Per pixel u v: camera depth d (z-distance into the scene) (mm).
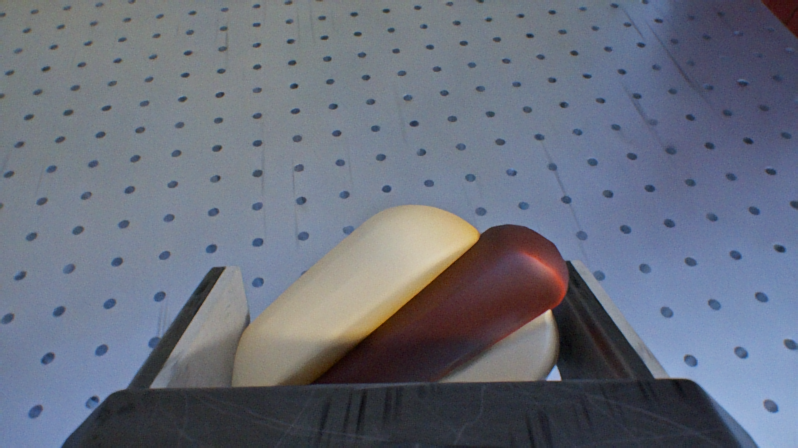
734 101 339
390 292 112
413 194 301
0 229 292
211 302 123
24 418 233
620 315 116
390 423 74
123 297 266
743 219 287
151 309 262
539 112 337
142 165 318
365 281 115
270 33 390
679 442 71
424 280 116
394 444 70
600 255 275
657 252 276
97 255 281
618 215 290
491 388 79
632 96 348
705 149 316
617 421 74
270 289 267
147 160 320
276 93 352
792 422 226
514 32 385
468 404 77
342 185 306
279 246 282
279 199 301
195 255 280
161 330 256
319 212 295
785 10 741
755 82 349
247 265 276
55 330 257
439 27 391
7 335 256
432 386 80
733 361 241
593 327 113
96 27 399
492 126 331
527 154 317
